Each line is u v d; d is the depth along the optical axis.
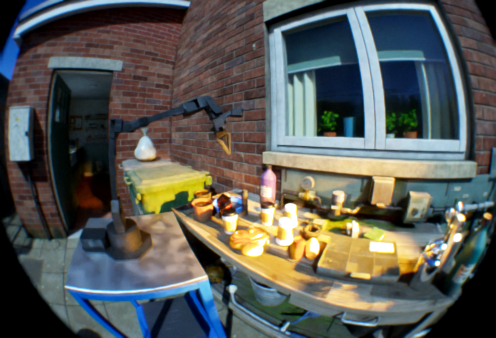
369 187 0.609
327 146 0.821
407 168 0.471
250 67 1.108
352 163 0.656
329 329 0.319
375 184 0.522
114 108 1.457
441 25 0.248
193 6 1.809
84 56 1.029
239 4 1.178
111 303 0.397
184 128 1.784
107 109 3.655
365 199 0.617
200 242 1.107
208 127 1.452
